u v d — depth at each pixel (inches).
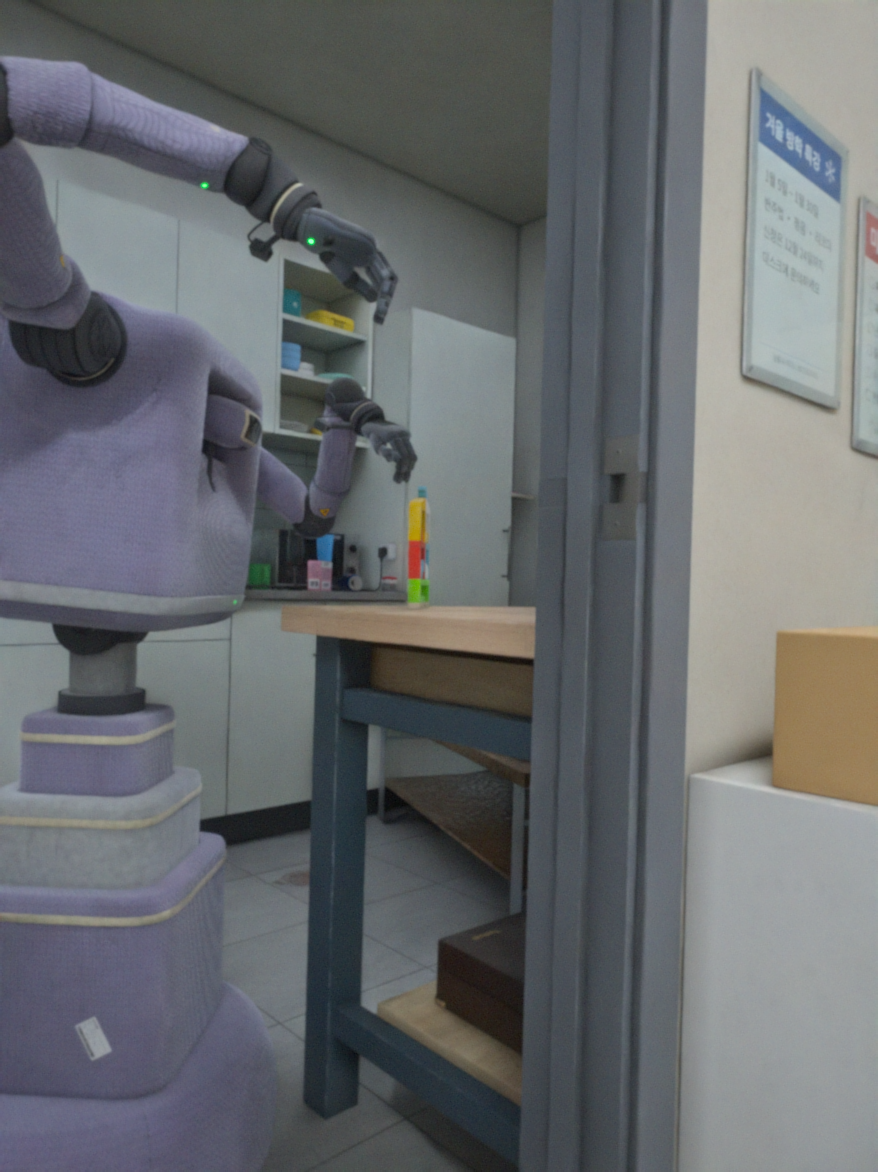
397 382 133.76
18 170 33.31
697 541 33.67
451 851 113.18
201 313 117.27
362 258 39.68
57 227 104.25
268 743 114.33
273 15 114.41
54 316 39.18
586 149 32.27
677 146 31.23
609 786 31.52
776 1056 30.69
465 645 44.65
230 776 110.60
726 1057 32.11
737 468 35.67
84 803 47.79
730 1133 31.94
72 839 47.58
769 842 31.02
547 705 33.80
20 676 93.02
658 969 31.61
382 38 118.55
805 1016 29.94
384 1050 52.09
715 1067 32.44
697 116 32.09
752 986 31.40
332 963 55.96
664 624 31.37
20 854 47.72
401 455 57.20
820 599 41.39
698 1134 32.92
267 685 114.02
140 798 48.81
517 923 59.65
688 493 32.28
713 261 34.00
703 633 34.13
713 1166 32.43
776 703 31.69
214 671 108.71
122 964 46.03
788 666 31.40
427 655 54.91
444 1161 52.33
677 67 31.11
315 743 57.50
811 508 40.50
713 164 33.83
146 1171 44.05
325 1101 55.91
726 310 34.77
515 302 178.46
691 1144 33.13
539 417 173.60
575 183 33.23
